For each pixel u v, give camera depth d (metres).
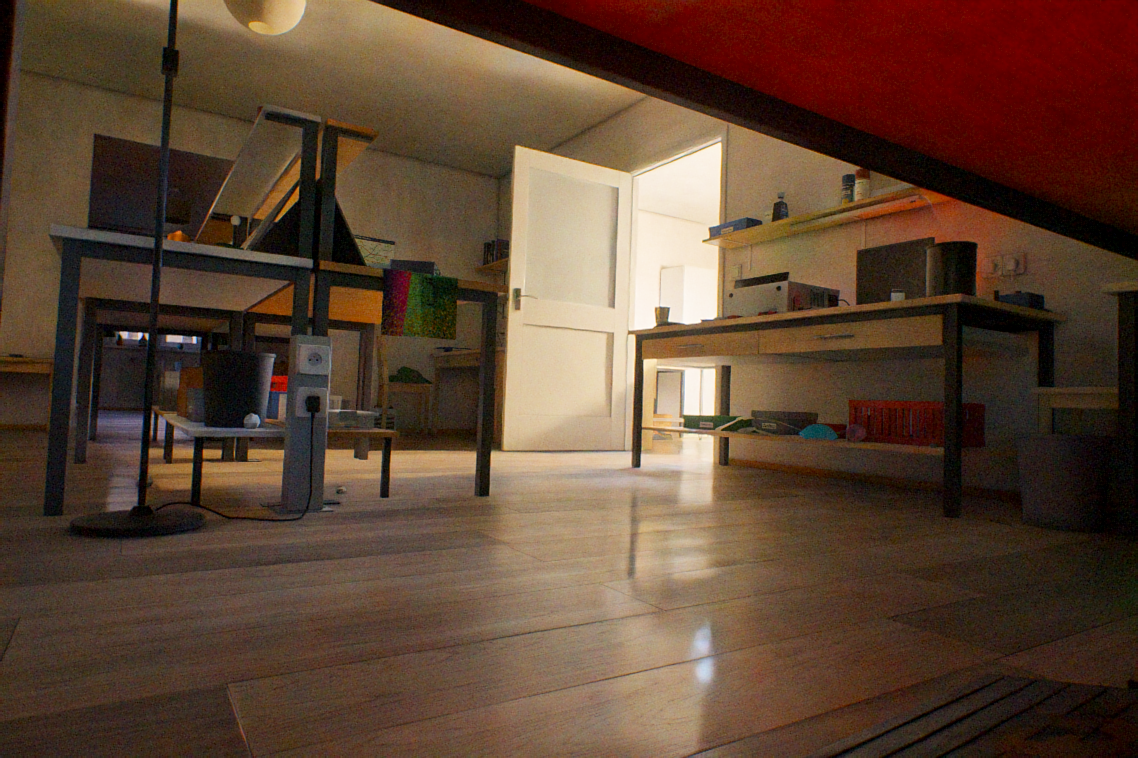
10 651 0.879
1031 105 0.843
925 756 0.522
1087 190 1.146
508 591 1.238
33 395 4.989
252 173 2.676
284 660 0.883
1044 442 2.175
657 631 1.049
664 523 2.014
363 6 4.014
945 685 0.879
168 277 2.400
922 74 0.776
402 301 2.268
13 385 4.930
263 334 4.668
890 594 1.313
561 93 5.052
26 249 4.985
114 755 0.641
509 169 6.758
